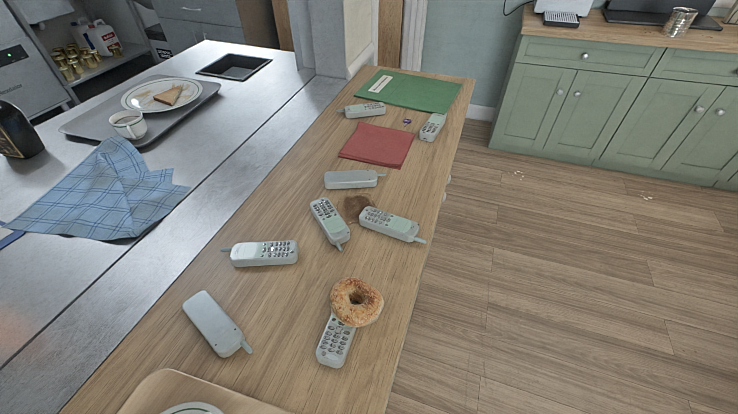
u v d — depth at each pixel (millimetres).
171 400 507
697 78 1809
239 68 1614
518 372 1413
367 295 569
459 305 1630
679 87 1859
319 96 1190
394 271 670
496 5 2277
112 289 644
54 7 2683
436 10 2413
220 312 584
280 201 814
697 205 2104
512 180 2284
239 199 818
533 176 2312
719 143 1985
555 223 2004
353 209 792
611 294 1670
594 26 1875
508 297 1660
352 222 763
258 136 1012
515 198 2158
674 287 1697
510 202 2133
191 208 797
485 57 2513
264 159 931
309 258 694
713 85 1807
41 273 673
